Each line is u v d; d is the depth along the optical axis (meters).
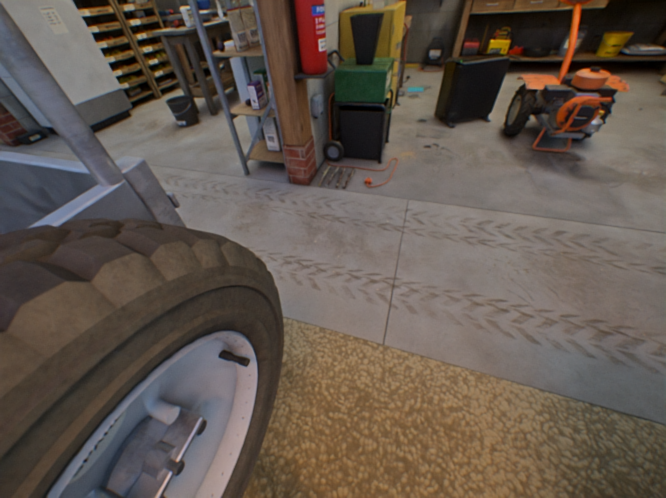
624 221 1.550
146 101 3.952
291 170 1.984
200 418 0.286
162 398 0.278
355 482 0.823
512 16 3.789
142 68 3.697
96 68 2.981
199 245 0.239
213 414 0.361
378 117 1.989
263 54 1.498
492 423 0.908
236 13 1.529
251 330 0.338
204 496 0.335
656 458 0.819
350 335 1.163
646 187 1.761
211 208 1.906
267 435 0.924
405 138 2.513
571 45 2.108
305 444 0.899
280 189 2.025
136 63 3.786
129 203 0.358
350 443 0.893
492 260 1.407
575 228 1.535
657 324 1.111
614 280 1.274
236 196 1.995
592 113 1.747
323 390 1.016
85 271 0.164
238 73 2.059
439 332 1.146
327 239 1.601
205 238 0.251
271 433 0.927
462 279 1.333
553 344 1.080
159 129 3.093
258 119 2.206
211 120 3.197
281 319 0.424
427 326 1.169
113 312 0.161
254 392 0.388
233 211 1.863
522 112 2.130
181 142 2.783
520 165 2.050
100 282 0.163
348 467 0.849
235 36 1.538
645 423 0.881
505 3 3.294
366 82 1.821
